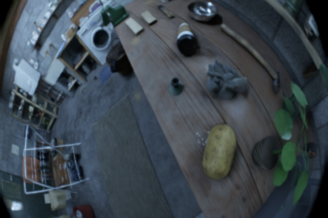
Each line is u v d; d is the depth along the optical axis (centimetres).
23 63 63.4
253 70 23.4
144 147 115.5
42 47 96.6
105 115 145.1
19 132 82.0
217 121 23.0
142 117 127.9
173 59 32.0
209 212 17.1
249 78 23.2
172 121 26.1
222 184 18.4
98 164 124.8
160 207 90.5
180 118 25.8
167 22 39.8
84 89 184.2
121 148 122.3
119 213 96.5
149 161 109.1
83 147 141.5
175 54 32.7
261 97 20.5
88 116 157.4
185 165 22.2
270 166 11.2
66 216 83.7
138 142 119.1
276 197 8.9
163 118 27.0
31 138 125.9
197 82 27.5
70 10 101.5
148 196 97.4
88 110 161.9
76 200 109.3
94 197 110.7
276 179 6.9
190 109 25.8
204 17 31.4
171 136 25.1
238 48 27.1
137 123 126.8
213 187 18.8
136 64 35.6
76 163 123.2
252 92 21.9
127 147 120.7
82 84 196.0
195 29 34.3
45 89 155.0
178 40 27.3
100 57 171.1
